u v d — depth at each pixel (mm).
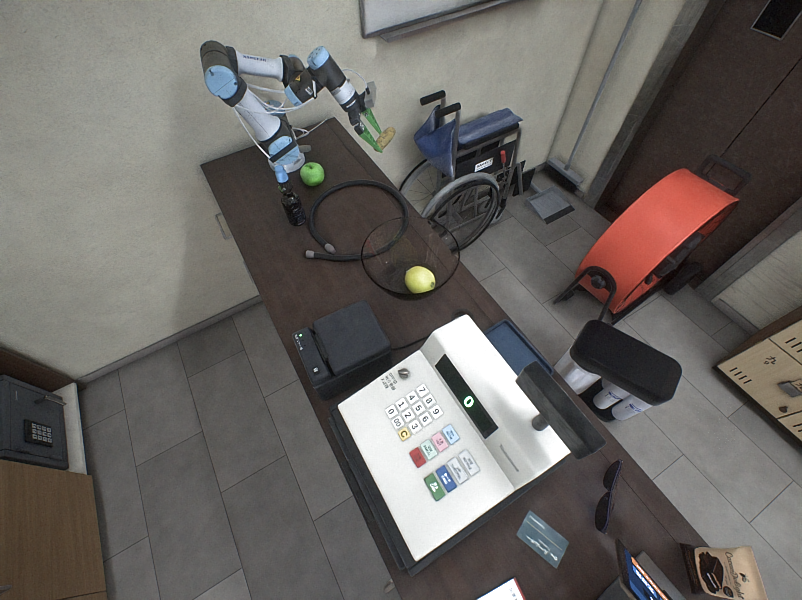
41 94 1026
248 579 1430
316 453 1667
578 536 725
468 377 669
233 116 1325
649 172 2119
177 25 1068
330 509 1548
